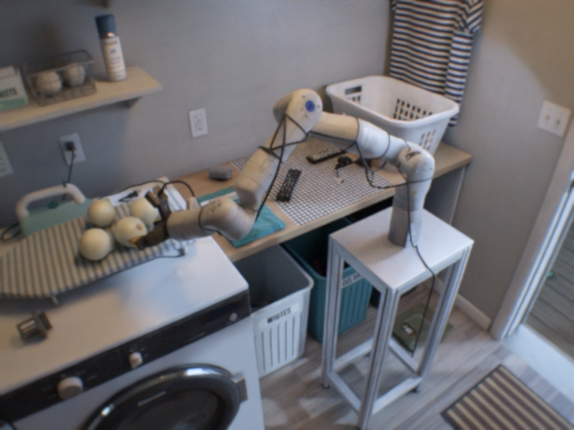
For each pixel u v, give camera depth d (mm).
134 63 1426
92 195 1580
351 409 1796
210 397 1405
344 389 1734
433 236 1359
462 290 2200
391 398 1689
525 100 1552
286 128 898
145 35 1398
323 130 1046
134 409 1056
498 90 1642
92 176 1543
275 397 1857
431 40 1749
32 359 918
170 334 1051
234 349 1239
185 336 1085
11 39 1175
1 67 1197
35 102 1159
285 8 1632
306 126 944
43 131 1365
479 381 1871
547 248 1720
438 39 1721
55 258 1099
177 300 1075
